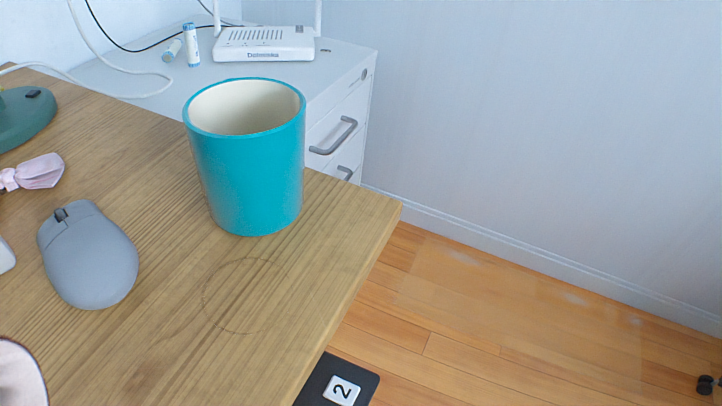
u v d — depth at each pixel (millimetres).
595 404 890
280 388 205
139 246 264
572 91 835
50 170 291
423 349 991
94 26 654
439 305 1098
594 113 842
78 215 233
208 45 732
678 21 630
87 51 664
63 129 360
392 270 1176
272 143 227
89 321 215
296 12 995
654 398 899
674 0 609
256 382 206
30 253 243
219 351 216
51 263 207
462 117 1007
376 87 1055
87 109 391
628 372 962
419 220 1297
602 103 818
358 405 227
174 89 589
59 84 432
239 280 255
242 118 289
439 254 1240
